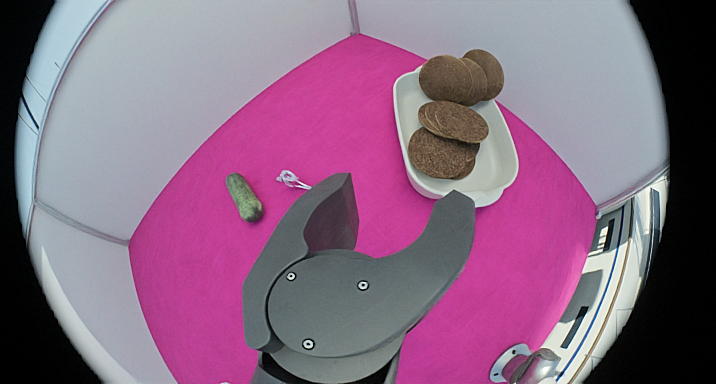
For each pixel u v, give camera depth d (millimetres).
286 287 60
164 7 206
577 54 120
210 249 363
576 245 173
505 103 381
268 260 73
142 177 406
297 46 564
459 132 315
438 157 331
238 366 207
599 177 158
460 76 336
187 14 266
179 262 355
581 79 139
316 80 556
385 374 52
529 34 203
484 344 166
